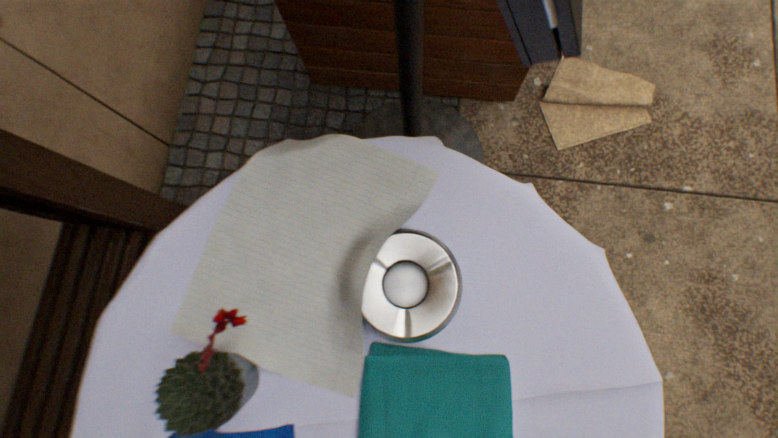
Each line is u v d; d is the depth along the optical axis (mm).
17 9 806
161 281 476
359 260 437
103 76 1028
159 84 1235
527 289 463
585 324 449
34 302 910
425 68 1155
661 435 424
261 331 462
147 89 1187
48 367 746
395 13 593
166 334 466
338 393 448
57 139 922
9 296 853
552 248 467
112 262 783
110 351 462
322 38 1079
